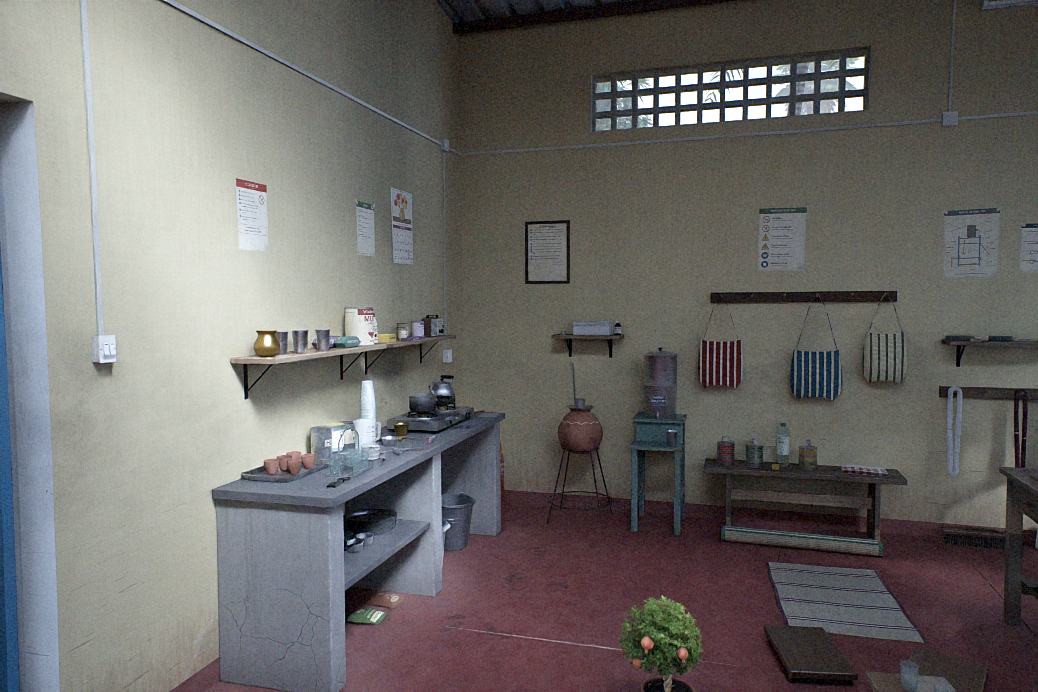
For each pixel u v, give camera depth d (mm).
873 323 4856
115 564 2547
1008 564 3548
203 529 2956
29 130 2250
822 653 3133
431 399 4267
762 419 5091
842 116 4833
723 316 5122
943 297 4733
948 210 4695
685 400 5232
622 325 5326
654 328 5262
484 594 3917
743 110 5059
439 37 5193
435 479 3877
